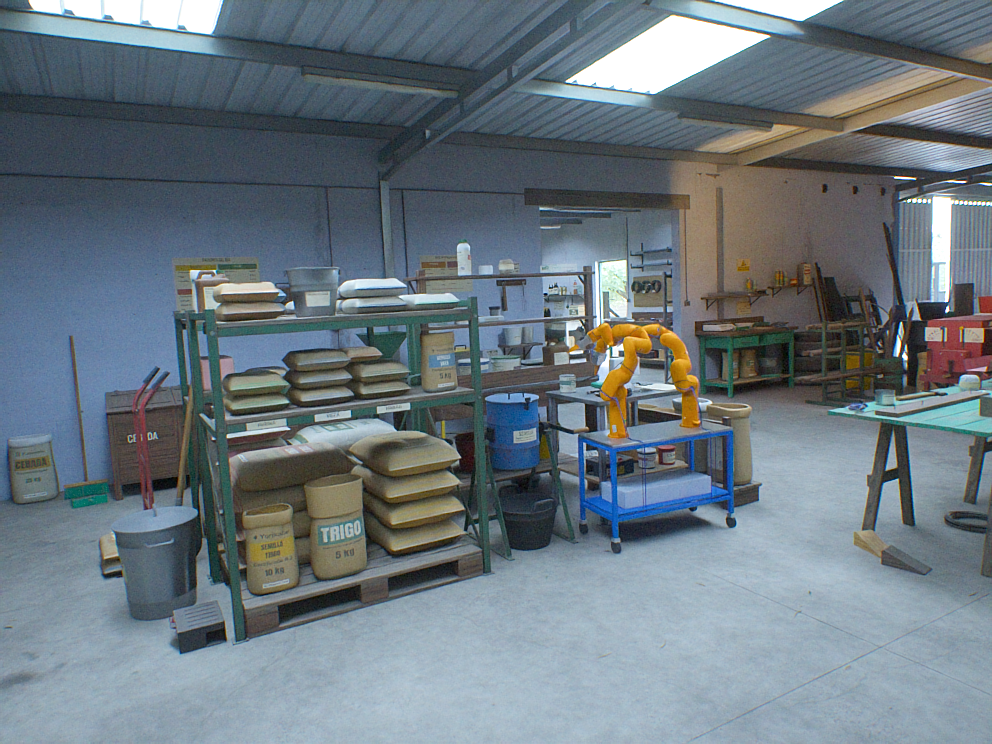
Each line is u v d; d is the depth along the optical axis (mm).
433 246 7298
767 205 9812
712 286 9387
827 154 9412
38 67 4773
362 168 6856
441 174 7284
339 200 6766
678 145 8246
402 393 3434
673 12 4349
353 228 6856
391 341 6442
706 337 9167
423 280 4271
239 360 6412
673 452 4615
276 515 3156
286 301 6436
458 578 3556
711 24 4894
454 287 7450
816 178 10299
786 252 10086
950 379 6489
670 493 4039
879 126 7998
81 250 5727
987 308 6932
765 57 5641
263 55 4609
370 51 4956
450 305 3506
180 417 5599
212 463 3961
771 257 9934
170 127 5987
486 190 7564
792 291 10217
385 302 3330
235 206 6296
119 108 5489
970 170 10320
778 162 9352
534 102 6276
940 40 5526
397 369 3393
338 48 4870
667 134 7790
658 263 12722
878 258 11212
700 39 5176
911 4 4815
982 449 4356
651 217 12984
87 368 5811
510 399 4003
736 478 4557
